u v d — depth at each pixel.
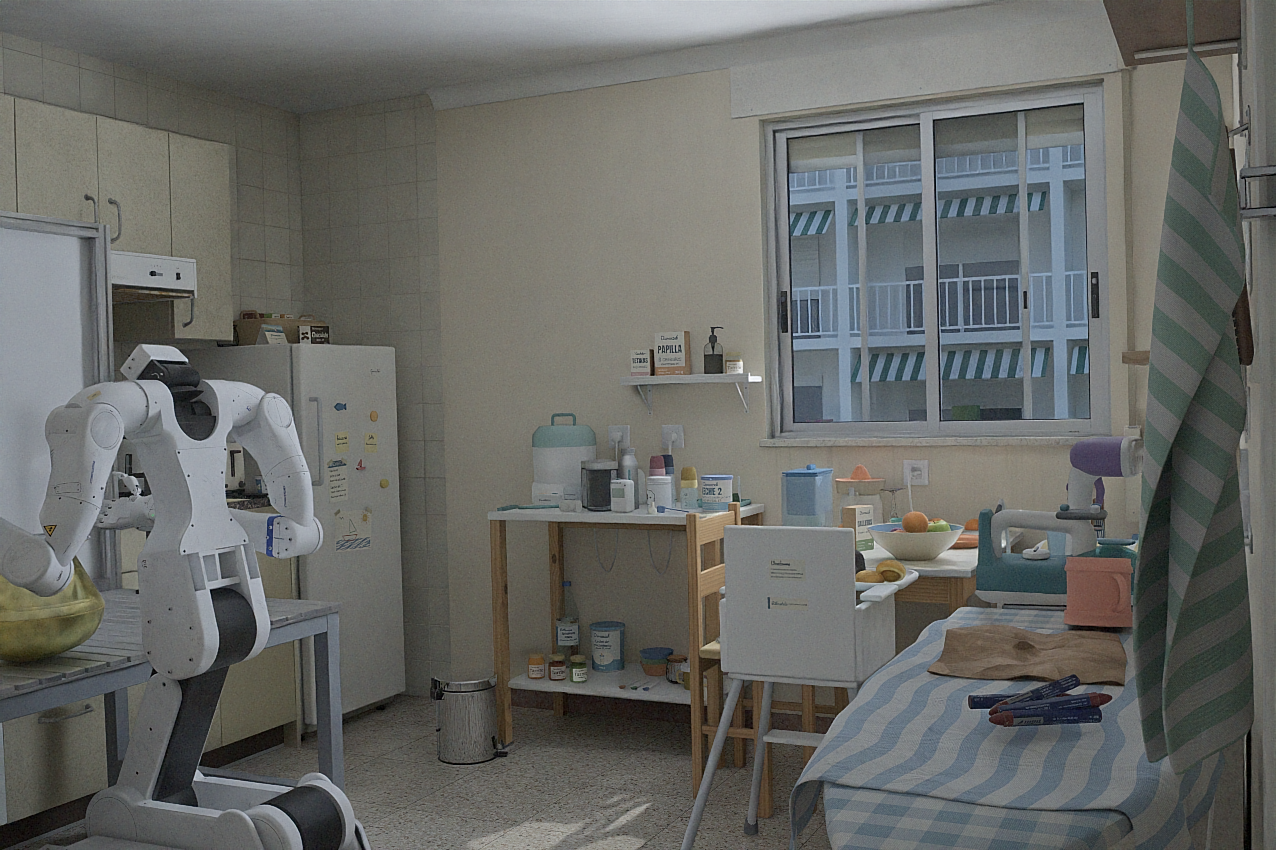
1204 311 0.814
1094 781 1.046
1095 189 3.970
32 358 3.308
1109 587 1.658
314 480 4.406
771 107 4.354
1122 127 3.867
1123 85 3.835
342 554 4.538
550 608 4.810
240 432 2.626
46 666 2.473
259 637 2.467
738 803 3.662
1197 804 1.108
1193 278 0.817
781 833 3.402
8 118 3.625
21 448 3.273
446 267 4.968
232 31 4.066
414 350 5.047
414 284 5.038
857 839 0.932
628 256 4.620
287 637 3.009
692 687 3.700
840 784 1.061
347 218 5.174
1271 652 0.546
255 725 4.171
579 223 4.704
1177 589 0.824
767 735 3.285
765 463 4.412
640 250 4.598
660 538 4.598
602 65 4.578
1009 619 1.790
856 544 3.623
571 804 3.692
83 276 3.464
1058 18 3.930
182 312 4.233
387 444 4.791
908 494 4.195
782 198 4.454
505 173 4.837
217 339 4.386
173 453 2.364
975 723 1.241
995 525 1.962
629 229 4.614
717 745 2.961
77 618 2.489
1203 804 1.119
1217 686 0.872
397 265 5.071
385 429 4.781
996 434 4.123
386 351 4.793
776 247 4.465
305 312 5.285
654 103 4.555
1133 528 3.890
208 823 2.323
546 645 4.822
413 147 5.020
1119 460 2.088
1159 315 0.827
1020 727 1.221
